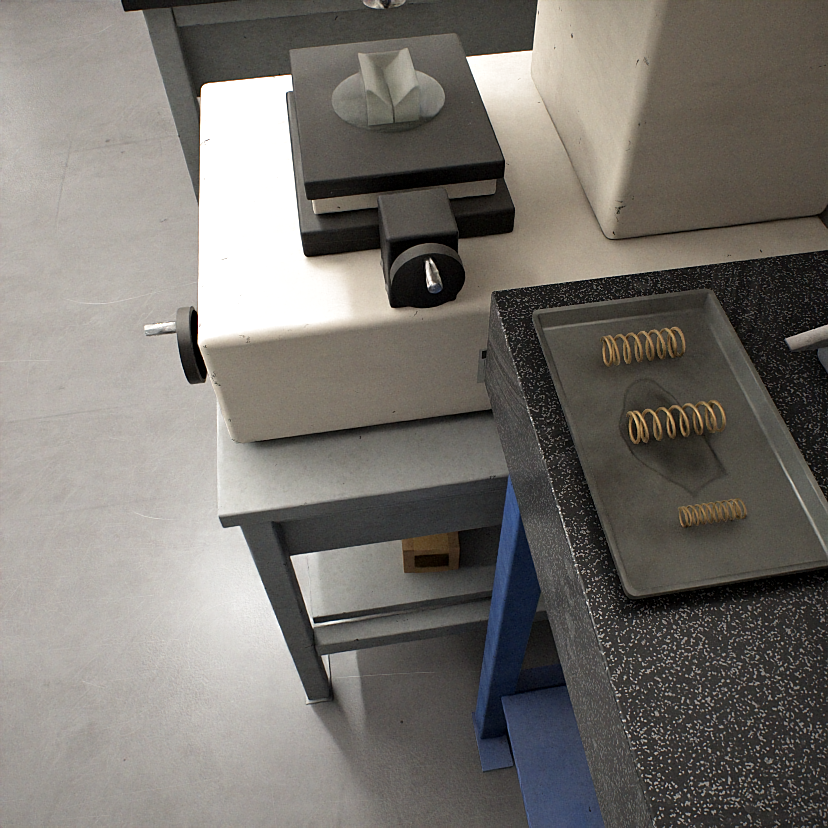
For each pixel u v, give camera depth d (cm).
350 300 71.0
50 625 136.3
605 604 41.7
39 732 125.5
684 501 45.2
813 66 62.9
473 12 121.8
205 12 112.0
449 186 72.9
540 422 48.9
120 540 146.0
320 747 123.5
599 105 71.2
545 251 74.4
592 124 73.6
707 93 63.4
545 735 103.8
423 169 70.3
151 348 174.4
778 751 37.1
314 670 117.2
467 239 75.6
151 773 121.6
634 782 37.4
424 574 114.7
